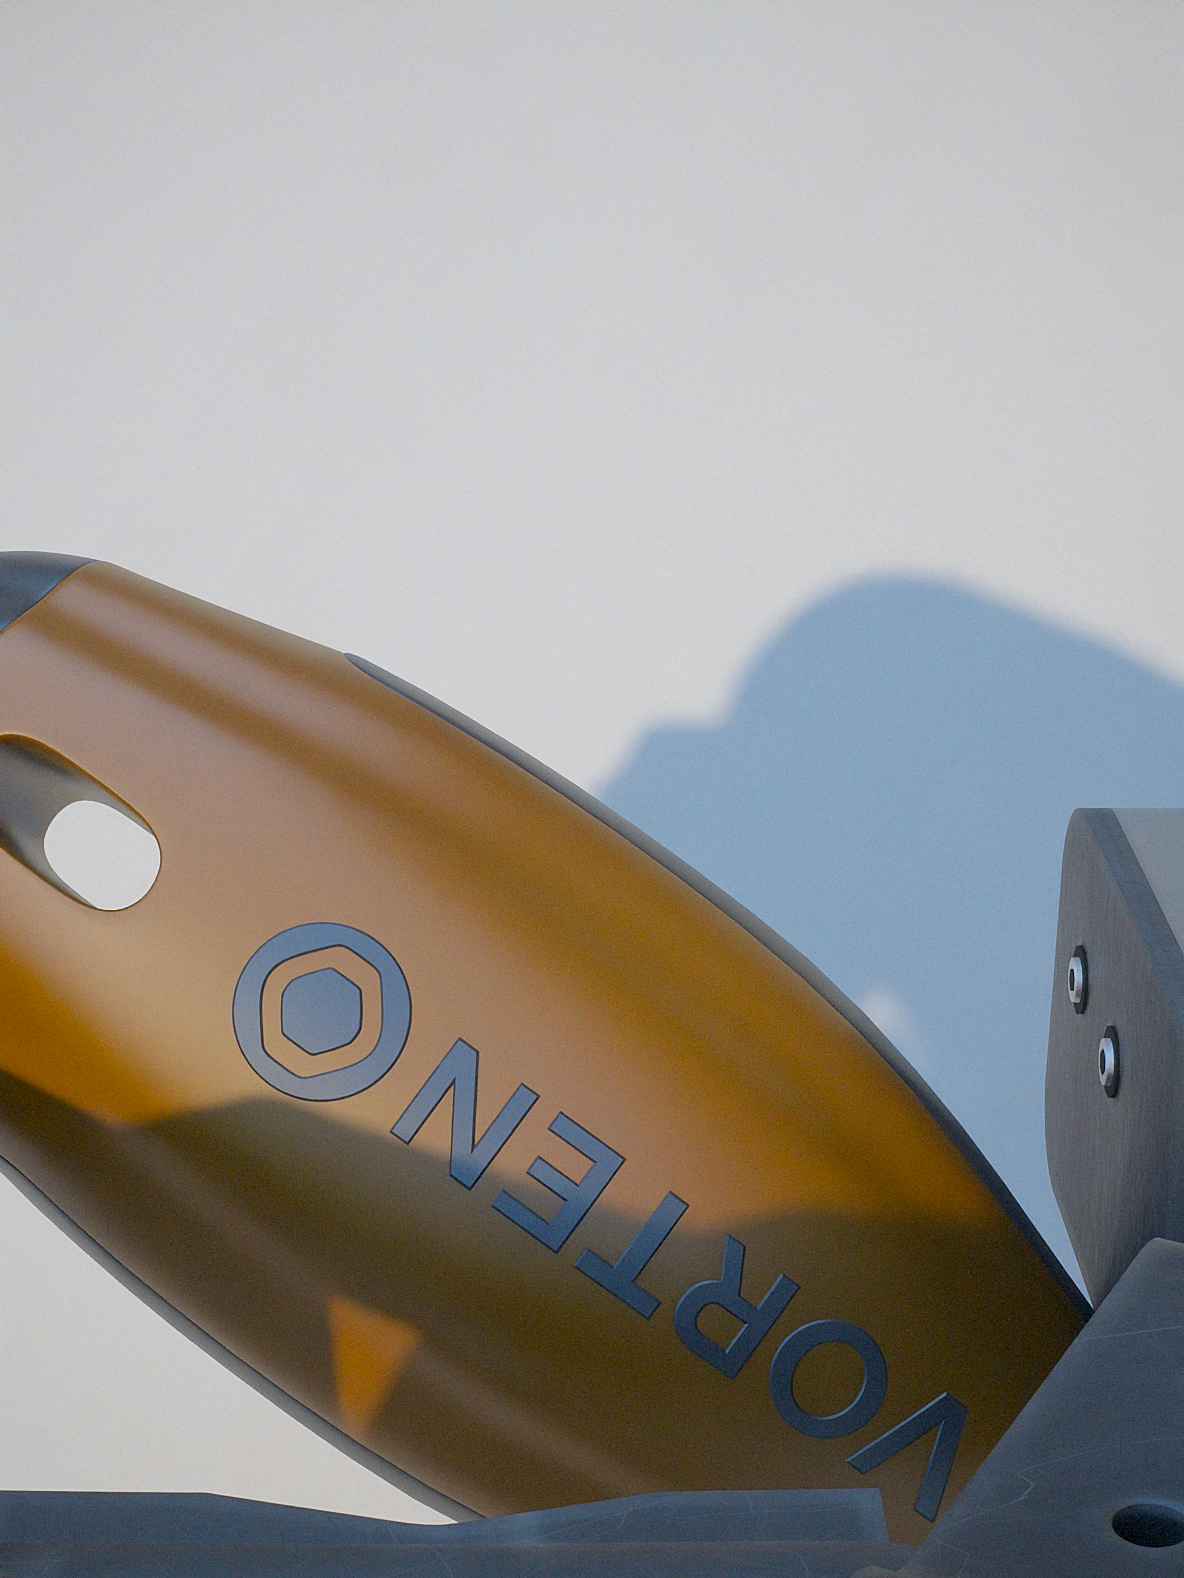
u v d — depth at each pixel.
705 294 0.313
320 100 0.319
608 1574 0.111
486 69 0.321
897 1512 0.158
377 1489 0.274
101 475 0.305
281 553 0.303
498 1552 0.113
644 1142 0.156
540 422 0.308
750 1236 0.157
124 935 0.158
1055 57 0.323
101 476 0.305
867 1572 0.097
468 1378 0.157
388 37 0.322
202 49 0.321
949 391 0.310
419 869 0.159
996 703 0.300
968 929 0.292
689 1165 0.157
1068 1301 0.166
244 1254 0.160
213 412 0.307
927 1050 0.288
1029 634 0.302
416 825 0.161
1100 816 0.175
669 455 0.307
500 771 0.166
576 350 0.311
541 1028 0.157
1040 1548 0.102
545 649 0.300
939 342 0.312
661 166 0.318
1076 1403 0.110
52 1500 0.116
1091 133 0.320
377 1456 0.163
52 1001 0.159
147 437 0.306
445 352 0.310
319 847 0.159
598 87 0.321
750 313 0.312
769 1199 0.157
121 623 0.167
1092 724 0.299
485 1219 0.156
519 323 0.311
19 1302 0.279
